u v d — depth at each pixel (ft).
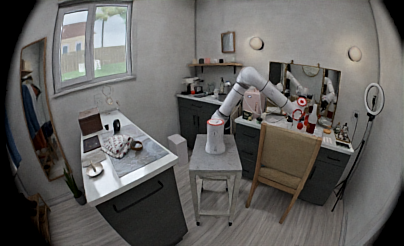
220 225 3.367
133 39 4.403
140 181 1.589
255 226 3.213
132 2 3.865
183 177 5.402
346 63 2.788
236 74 5.818
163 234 2.219
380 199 0.804
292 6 3.393
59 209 2.192
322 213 2.936
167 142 6.865
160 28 5.135
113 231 2.607
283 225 3.036
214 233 3.110
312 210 3.217
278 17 3.906
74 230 1.862
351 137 3.123
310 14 3.086
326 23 2.819
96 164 1.625
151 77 5.472
